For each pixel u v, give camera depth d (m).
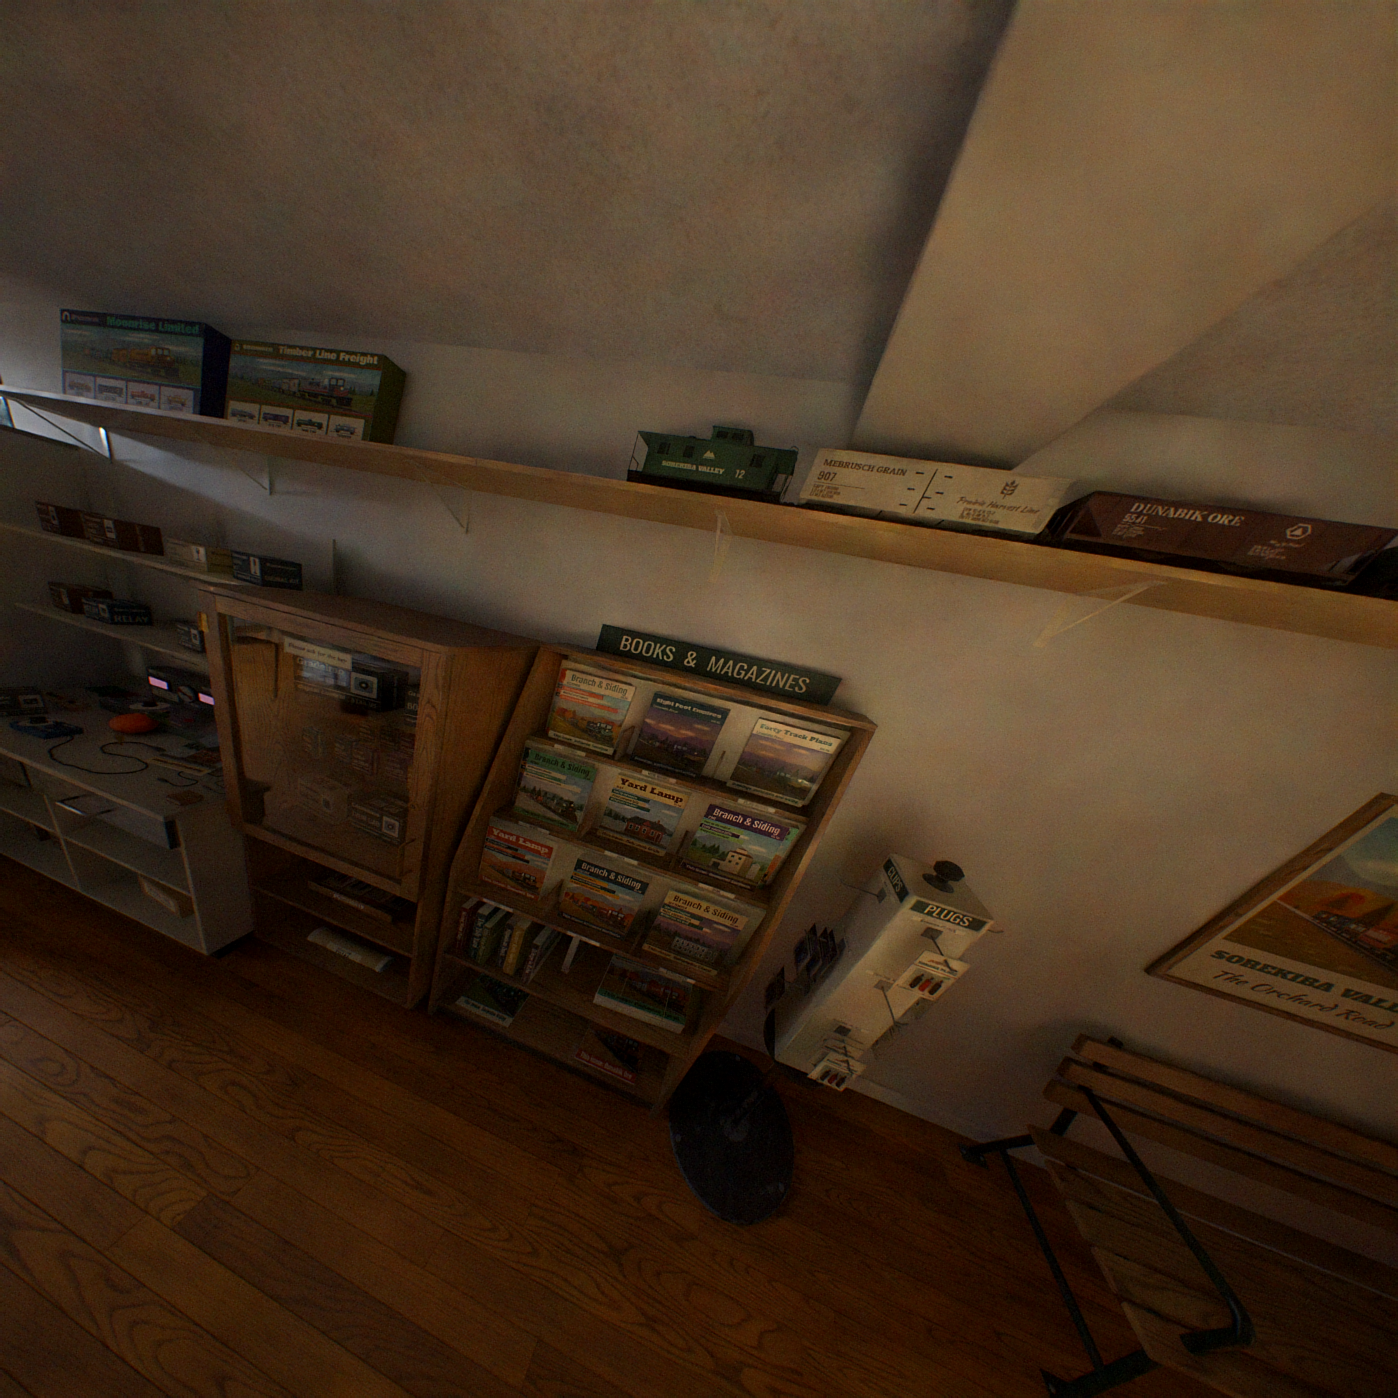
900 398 0.581
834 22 0.328
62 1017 1.070
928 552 0.705
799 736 0.917
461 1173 0.948
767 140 0.415
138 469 1.292
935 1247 0.998
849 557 0.847
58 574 1.402
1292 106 0.242
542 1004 1.297
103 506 1.389
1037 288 0.383
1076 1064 1.001
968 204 0.328
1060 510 0.664
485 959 1.137
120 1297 0.712
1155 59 0.236
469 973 1.346
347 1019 1.207
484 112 0.446
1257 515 0.560
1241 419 0.639
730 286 0.601
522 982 1.106
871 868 1.062
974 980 1.088
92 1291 0.712
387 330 0.917
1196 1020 0.965
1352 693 0.710
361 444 0.836
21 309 1.211
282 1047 1.108
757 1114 1.176
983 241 0.353
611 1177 0.996
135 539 1.198
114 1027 1.073
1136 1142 1.116
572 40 0.373
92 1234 0.767
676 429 0.856
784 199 0.467
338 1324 0.731
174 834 1.038
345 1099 1.032
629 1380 0.739
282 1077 1.047
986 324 0.432
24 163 0.661
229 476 1.206
